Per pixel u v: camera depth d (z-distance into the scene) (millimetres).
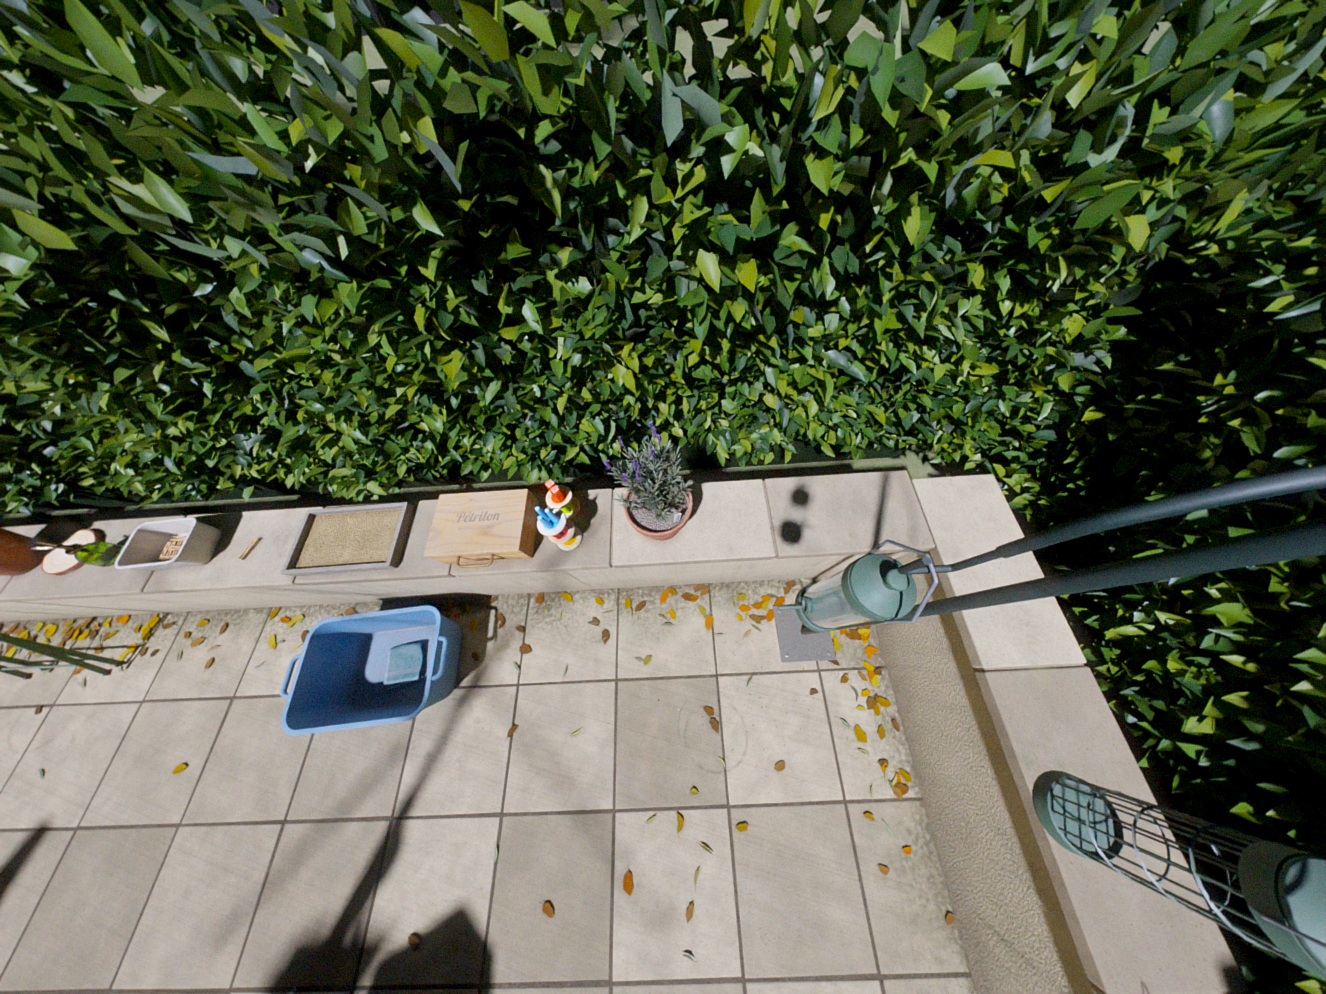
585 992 1032
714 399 1074
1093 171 542
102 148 479
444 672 1322
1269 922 261
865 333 862
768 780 1224
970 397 1099
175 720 1395
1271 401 663
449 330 776
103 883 1189
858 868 1119
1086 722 809
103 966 1102
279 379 971
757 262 680
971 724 953
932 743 1115
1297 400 653
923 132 490
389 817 1232
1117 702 991
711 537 1044
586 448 1252
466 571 1036
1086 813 387
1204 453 767
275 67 429
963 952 1029
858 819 1168
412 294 703
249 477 1409
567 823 1201
